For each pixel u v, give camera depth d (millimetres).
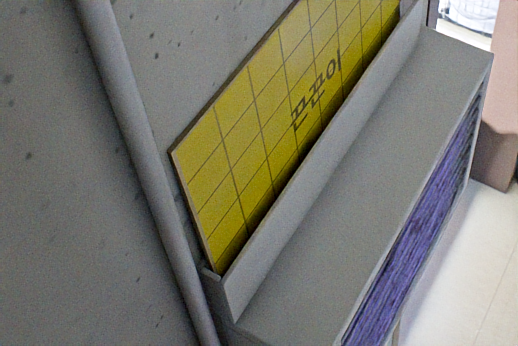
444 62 652
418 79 639
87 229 340
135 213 374
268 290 513
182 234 400
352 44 552
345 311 504
